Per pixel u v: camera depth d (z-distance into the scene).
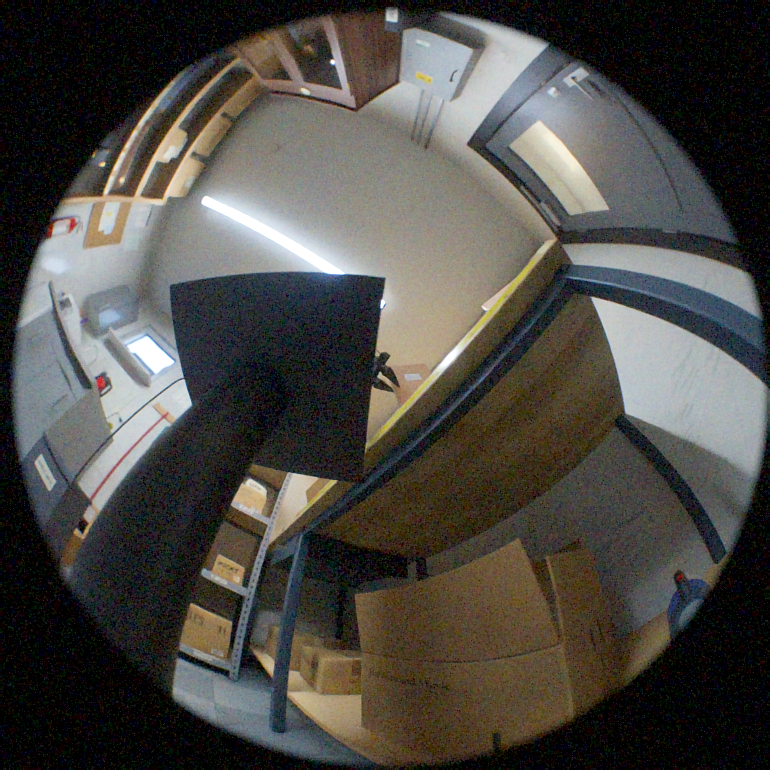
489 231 1.537
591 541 0.374
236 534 1.031
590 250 0.898
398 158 1.196
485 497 0.602
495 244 1.597
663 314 0.099
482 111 0.455
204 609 0.369
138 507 0.073
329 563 0.647
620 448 0.452
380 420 2.536
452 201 1.414
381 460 0.496
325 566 0.689
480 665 0.097
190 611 0.292
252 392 0.271
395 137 1.062
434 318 1.972
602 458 0.505
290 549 0.654
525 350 0.321
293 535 0.722
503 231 1.523
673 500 0.175
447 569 0.772
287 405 0.362
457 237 1.589
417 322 1.991
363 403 0.361
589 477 0.517
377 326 0.300
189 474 0.136
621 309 0.612
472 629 0.149
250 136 0.829
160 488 0.102
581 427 0.477
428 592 0.239
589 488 0.495
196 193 1.057
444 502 0.600
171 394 1.312
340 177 1.283
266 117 0.714
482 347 0.365
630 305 0.154
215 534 0.144
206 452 0.166
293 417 0.375
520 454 0.508
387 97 0.590
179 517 0.104
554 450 0.514
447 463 0.507
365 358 0.323
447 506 0.614
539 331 0.303
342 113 0.854
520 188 0.982
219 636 0.286
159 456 0.121
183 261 1.455
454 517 0.657
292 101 0.641
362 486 0.498
